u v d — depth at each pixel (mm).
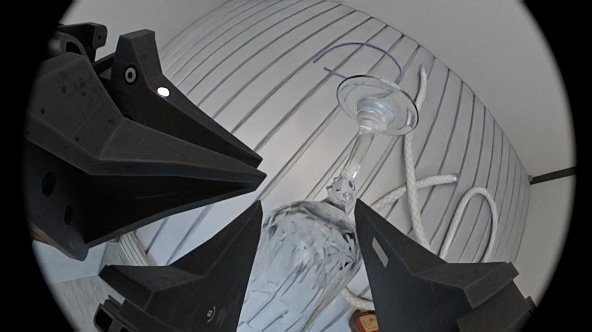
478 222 245
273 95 329
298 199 280
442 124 306
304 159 295
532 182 232
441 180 258
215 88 349
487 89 277
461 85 350
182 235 268
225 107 328
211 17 440
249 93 332
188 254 51
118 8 166
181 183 55
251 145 305
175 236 267
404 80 335
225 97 333
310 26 387
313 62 347
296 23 393
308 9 416
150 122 52
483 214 248
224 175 56
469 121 308
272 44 370
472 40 217
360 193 290
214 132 62
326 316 227
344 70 341
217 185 64
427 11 259
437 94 326
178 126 56
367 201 275
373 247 68
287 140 304
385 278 56
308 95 338
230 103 329
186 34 425
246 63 356
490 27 145
